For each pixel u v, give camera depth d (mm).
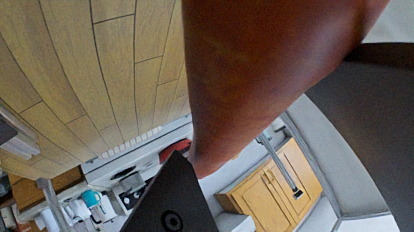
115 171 805
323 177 750
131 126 464
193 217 53
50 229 531
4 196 711
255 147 1893
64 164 377
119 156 824
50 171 347
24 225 562
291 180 649
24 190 541
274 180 1430
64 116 241
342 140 637
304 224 1644
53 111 211
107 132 402
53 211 326
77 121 280
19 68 111
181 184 61
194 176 70
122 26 181
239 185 1333
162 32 235
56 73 164
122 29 186
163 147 965
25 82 131
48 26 108
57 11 103
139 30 205
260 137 694
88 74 211
